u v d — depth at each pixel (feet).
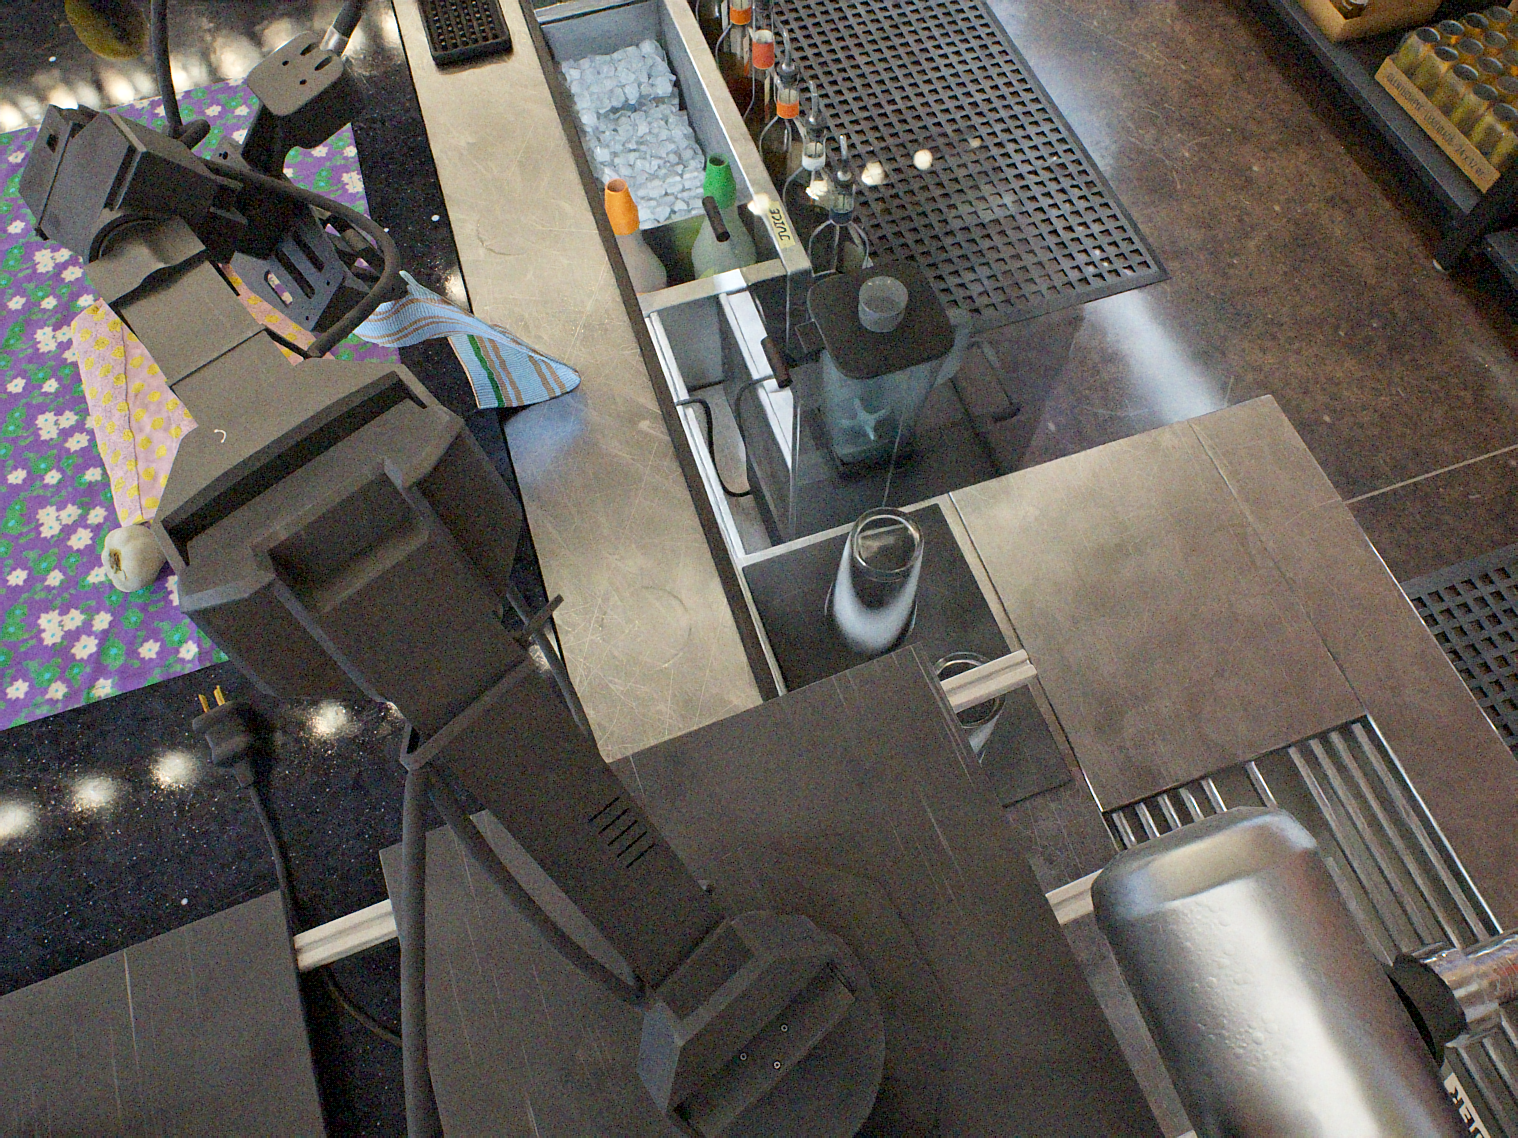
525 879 1.991
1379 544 6.266
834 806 2.047
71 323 2.727
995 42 8.316
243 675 2.277
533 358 2.677
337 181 2.944
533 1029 1.871
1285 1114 1.188
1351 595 2.930
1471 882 2.579
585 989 1.901
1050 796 2.688
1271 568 2.972
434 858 2.010
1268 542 3.009
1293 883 1.280
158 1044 1.866
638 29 5.094
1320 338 6.968
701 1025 1.325
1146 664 2.846
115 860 2.100
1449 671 2.825
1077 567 2.981
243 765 2.128
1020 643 2.884
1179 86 8.088
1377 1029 1.206
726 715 2.270
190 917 2.048
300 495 1.025
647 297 4.029
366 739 2.208
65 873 2.089
